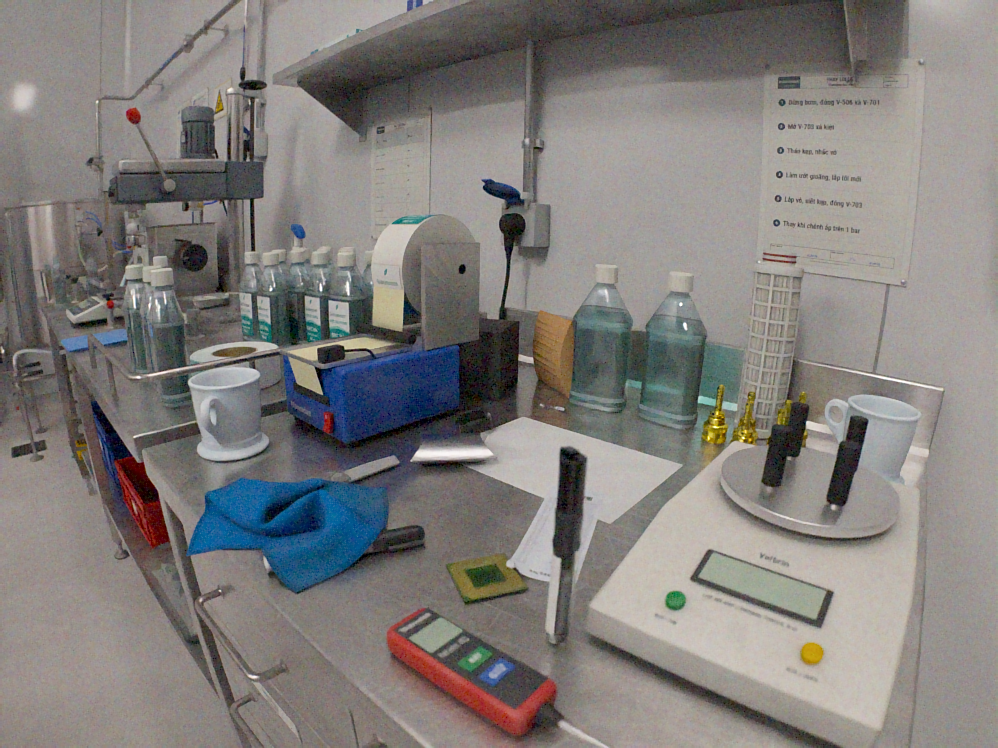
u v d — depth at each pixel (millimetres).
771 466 370
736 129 754
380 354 658
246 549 417
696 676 281
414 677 299
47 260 2321
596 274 750
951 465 630
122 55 2894
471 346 808
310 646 323
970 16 499
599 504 516
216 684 811
